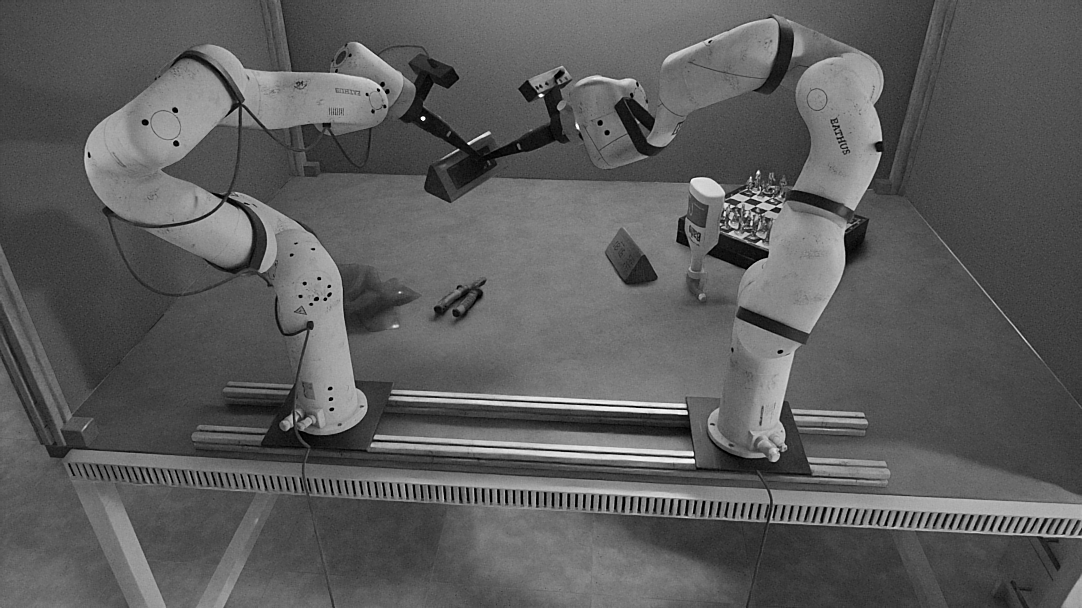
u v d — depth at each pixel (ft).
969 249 5.844
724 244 5.921
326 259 3.677
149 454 4.104
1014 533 3.800
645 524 7.520
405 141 7.352
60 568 7.027
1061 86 4.743
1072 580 4.173
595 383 4.638
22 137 3.893
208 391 4.563
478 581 6.936
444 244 6.234
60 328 4.248
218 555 7.175
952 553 7.196
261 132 6.766
